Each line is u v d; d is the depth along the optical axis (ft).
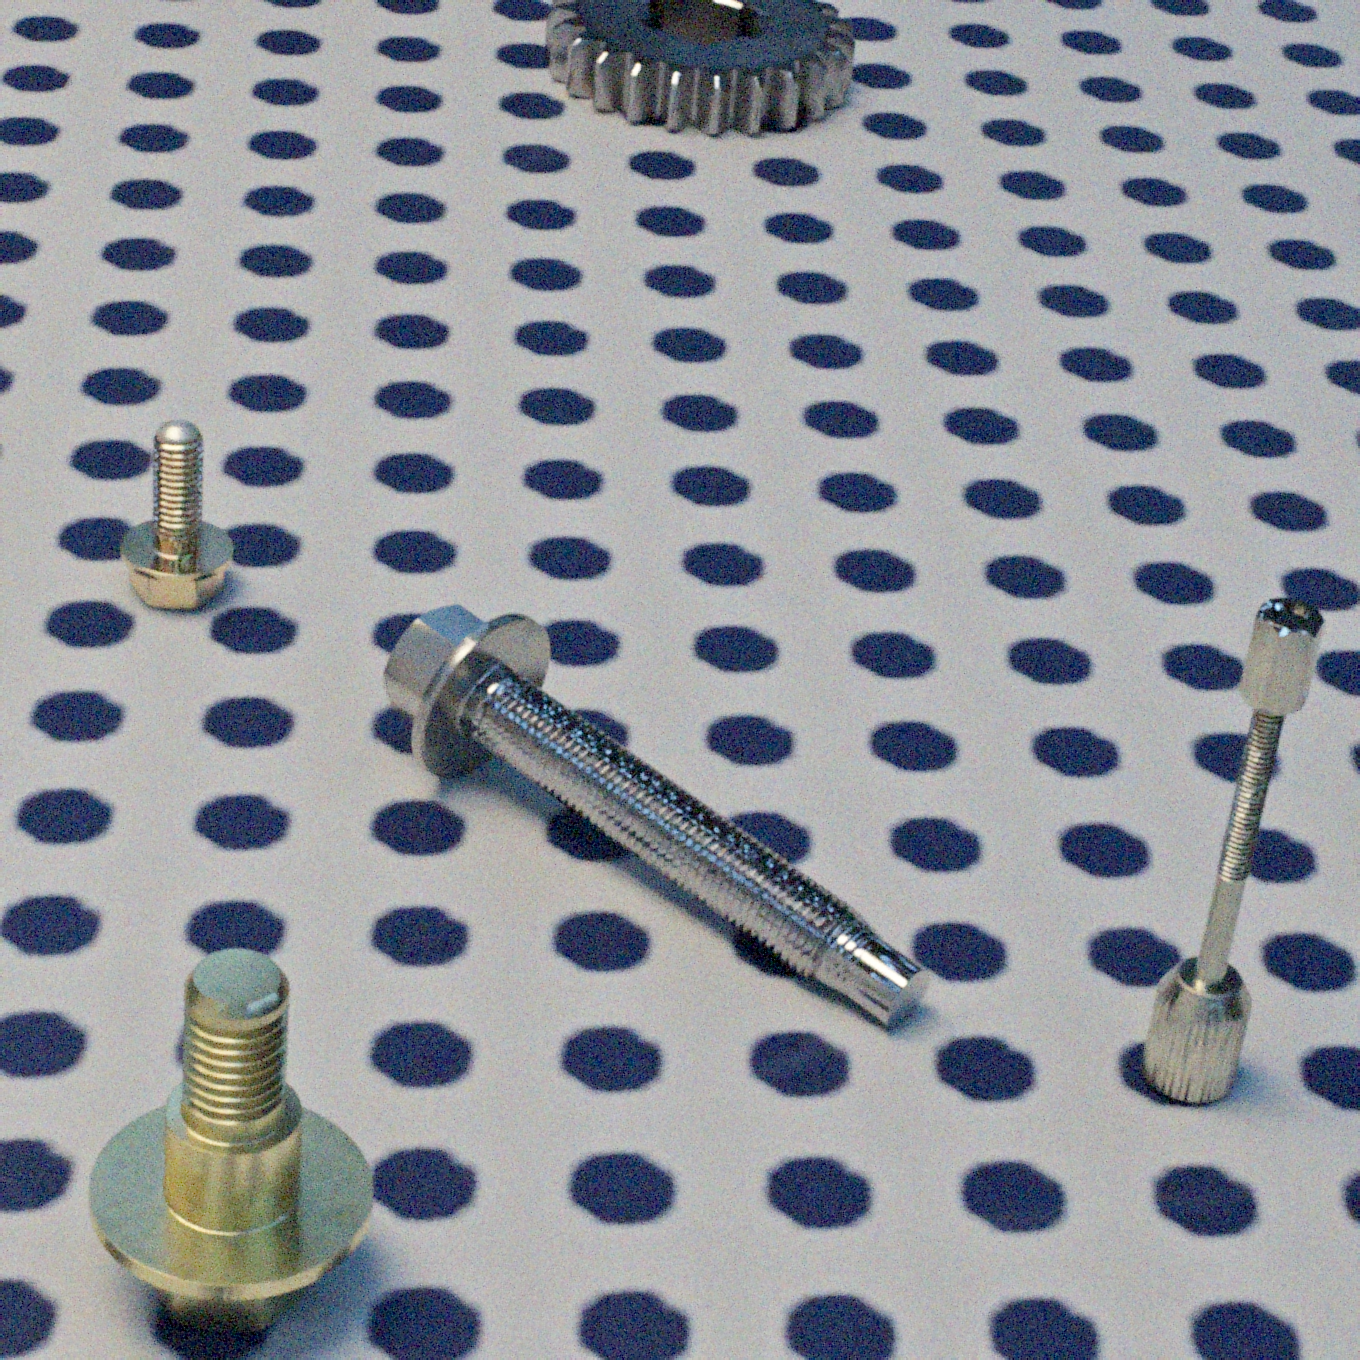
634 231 2.176
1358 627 1.856
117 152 2.203
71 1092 1.448
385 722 1.697
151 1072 1.463
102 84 2.287
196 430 1.727
